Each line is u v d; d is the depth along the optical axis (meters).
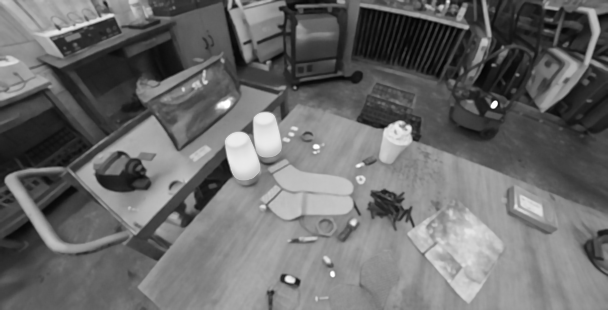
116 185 0.506
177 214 0.787
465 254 0.472
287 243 0.499
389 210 0.548
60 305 0.942
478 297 0.411
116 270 1.107
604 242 0.456
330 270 0.459
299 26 1.970
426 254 0.479
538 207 0.522
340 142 0.741
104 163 0.483
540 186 1.599
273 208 0.554
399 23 2.865
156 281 0.425
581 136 2.118
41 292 0.973
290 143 0.732
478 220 0.523
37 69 1.222
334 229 0.510
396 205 0.541
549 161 1.820
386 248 0.493
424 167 0.672
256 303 0.411
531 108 2.407
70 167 0.569
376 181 0.629
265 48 2.780
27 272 1.035
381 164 0.676
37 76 1.051
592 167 1.779
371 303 0.388
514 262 0.458
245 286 0.432
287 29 2.130
